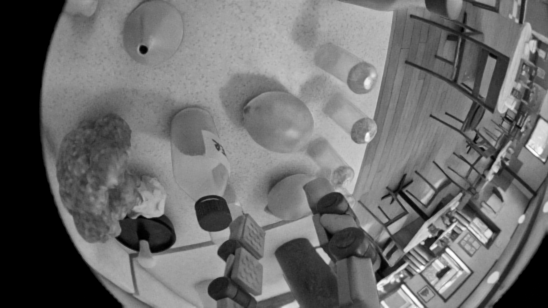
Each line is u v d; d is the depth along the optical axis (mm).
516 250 2890
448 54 2062
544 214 2915
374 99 429
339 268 63
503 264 3290
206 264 465
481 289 3155
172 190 322
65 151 135
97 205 136
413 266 4154
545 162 5224
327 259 771
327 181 115
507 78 1334
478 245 4778
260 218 454
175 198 332
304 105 301
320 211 94
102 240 138
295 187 378
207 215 172
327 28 313
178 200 337
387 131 2146
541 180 5367
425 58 1904
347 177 348
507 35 2792
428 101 2266
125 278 261
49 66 142
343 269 62
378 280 4384
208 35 246
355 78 264
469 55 1403
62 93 169
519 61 1401
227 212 183
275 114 271
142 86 233
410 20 1603
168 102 260
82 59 172
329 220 87
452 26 1889
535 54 5136
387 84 1823
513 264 2616
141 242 284
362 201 2658
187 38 236
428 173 3354
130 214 228
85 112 200
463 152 3948
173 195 328
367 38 352
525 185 5812
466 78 1531
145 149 270
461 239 5083
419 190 3561
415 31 1684
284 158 398
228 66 277
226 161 232
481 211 5855
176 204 339
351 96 398
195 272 466
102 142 164
